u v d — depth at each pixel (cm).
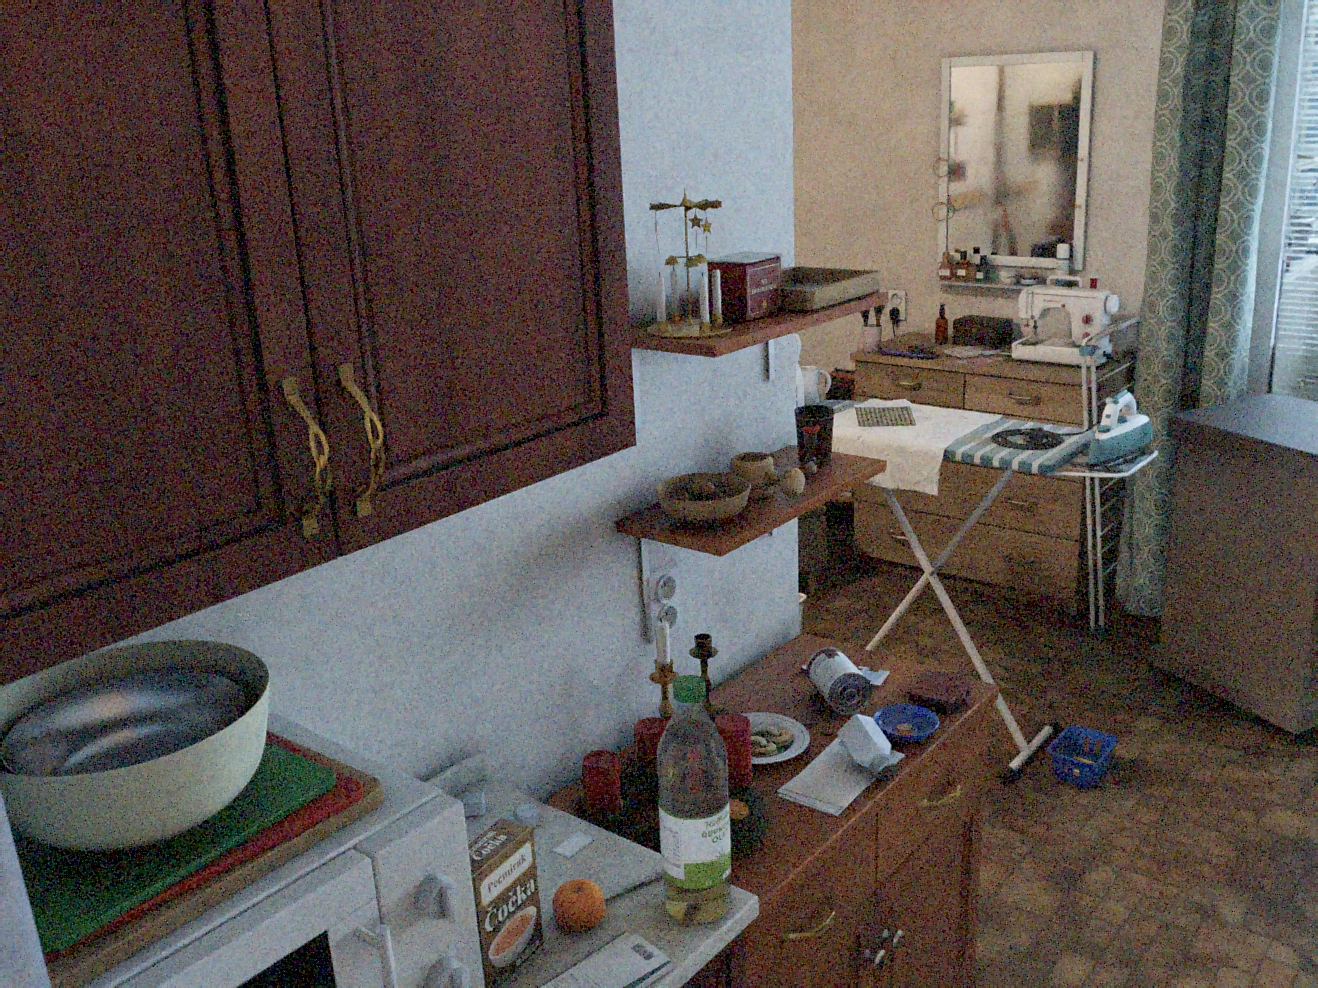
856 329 495.7
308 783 112.3
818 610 436.1
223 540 95.4
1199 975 250.2
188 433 91.5
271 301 94.6
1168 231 366.2
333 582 145.9
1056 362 411.2
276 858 105.6
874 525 461.0
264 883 103.9
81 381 84.4
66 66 80.1
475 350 113.0
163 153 86.4
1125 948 259.4
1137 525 400.0
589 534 181.6
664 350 170.5
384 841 109.5
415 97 102.9
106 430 86.4
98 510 86.9
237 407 94.4
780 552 225.1
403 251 104.6
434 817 113.0
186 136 87.5
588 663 186.4
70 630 86.0
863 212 479.3
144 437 88.8
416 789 117.3
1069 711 358.2
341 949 106.1
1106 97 409.7
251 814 107.7
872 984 189.6
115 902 96.2
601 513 183.0
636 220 178.5
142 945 95.9
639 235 179.6
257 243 92.8
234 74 89.0
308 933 102.9
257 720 103.8
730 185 195.0
